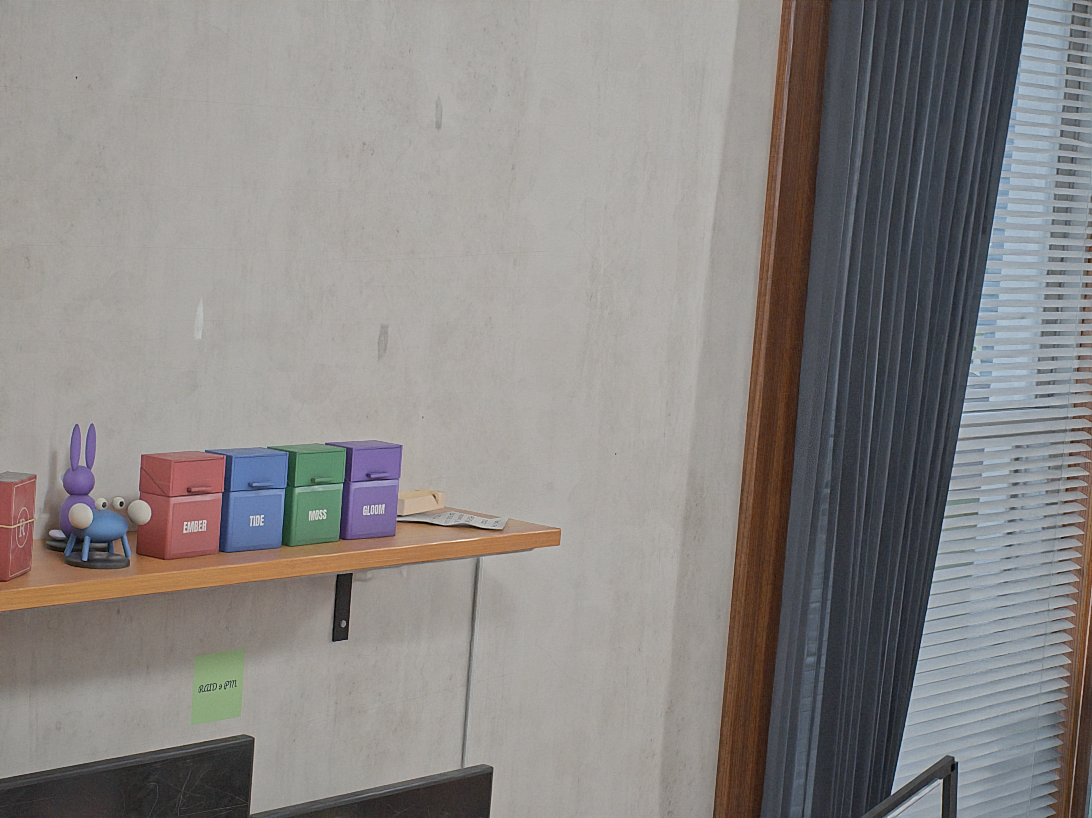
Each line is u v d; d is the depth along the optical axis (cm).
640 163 334.4
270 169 282.2
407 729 312.0
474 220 310.0
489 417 316.8
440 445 310.3
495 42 309.0
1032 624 443.6
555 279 323.6
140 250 268.9
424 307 304.9
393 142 297.1
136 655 275.6
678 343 345.9
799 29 355.7
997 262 416.4
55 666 266.9
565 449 329.5
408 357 303.8
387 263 298.9
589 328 330.3
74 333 263.3
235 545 263.7
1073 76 428.6
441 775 295.7
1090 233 447.5
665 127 337.7
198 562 256.3
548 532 295.7
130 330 269.2
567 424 329.2
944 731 422.5
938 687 417.5
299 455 269.1
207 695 284.6
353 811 283.4
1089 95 446.1
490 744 325.0
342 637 300.2
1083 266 438.5
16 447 259.3
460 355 311.1
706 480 355.1
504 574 323.0
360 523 278.0
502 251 314.8
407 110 298.3
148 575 247.8
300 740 297.4
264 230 282.7
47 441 262.3
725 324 354.0
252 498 264.6
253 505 264.8
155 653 277.8
